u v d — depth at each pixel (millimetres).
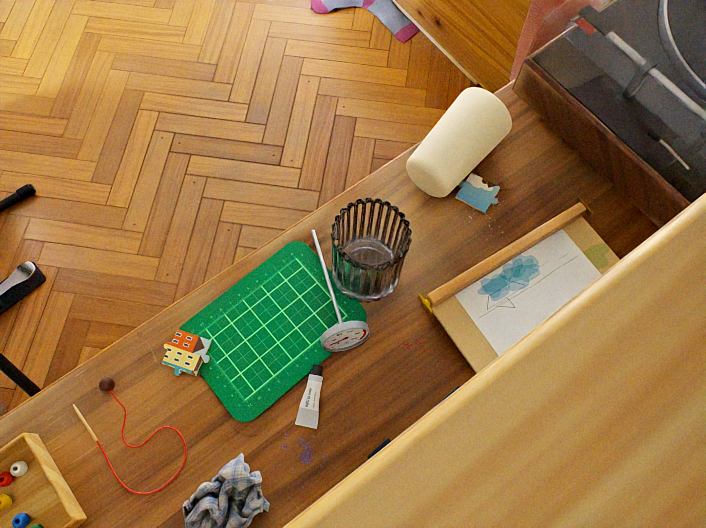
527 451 67
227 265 1412
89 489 538
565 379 70
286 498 534
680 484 66
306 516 65
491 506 65
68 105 1592
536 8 1168
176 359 576
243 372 575
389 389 571
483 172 662
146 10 1718
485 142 613
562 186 654
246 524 512
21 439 535
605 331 72
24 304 1378
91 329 1354
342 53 1654
